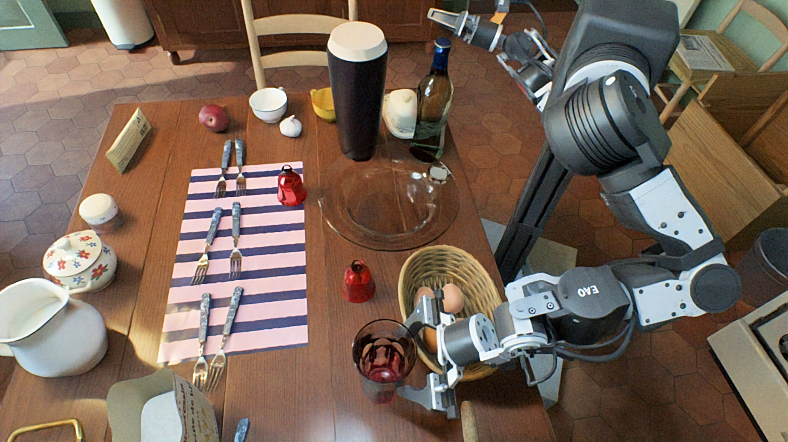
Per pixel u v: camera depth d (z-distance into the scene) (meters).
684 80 1.862
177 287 0.790
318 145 1.040
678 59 1.941
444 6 2.907
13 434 0.612
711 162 1.770
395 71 2.532
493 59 2.661
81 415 0.652
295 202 0.914
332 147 1.038
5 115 2.142
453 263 0.805
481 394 0.701
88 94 2.272
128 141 0.959
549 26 2.949
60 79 2.339
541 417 0.683
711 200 1.786
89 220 0.816
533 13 3.051
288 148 1.029
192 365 0.706
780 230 1.617
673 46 0.509
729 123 1.973
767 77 1.775
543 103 0.841
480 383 0.711
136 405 0.565
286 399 0.681
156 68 2.440
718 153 1.733
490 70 2.586
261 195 0.934
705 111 1.785
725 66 1.913
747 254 1.639
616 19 0.518
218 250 0.843
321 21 1.431
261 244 0.856
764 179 1.555
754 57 2.047
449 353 0.552
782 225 1.688
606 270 0.502
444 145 1.062
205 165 0.982
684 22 2.250
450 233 0.898
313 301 0.788
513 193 1.984
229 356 0.719
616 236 1.859
